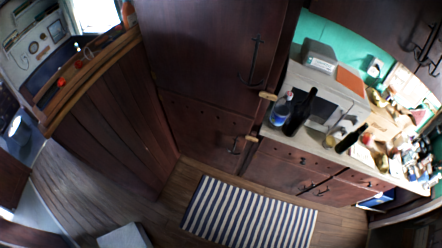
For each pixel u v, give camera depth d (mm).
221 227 1273
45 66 1272
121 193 1393
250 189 1473
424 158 573
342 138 717
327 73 627
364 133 747
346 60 745
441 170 387
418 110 571
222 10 414
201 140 1140
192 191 1455
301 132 769
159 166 1261
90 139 552
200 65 622
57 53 1381
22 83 1036
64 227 1072
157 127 1056
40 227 963
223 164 1334
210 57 573
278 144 821
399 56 324
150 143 1032
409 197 692
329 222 1238
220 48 527
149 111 912
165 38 572
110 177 724
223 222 1299
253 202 1400
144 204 1357
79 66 445
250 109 706
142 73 741
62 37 1393
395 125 583
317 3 384
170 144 1336
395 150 605
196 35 518
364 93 588
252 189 1473
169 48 606
